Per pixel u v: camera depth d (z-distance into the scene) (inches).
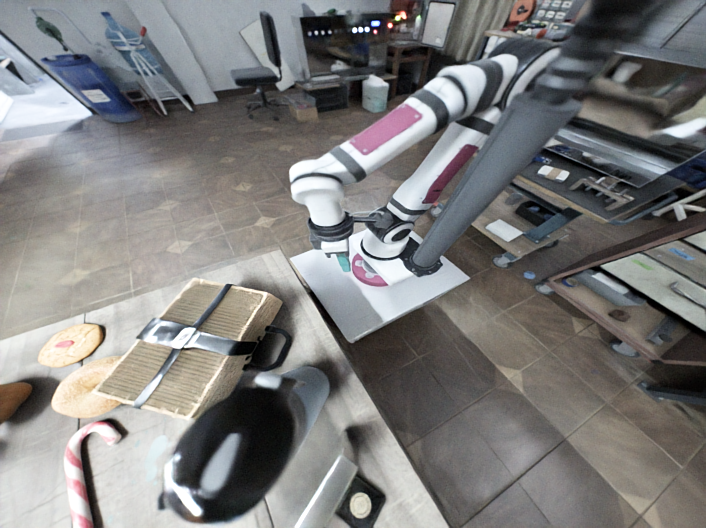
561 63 5.78
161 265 52.39
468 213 11.34
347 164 9.12
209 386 11.20
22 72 123.22
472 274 51.72
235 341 12.36
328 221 11.42
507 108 7.20
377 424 13.03
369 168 9.66
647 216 62.60
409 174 76.17
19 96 115.75
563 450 33.03
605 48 5.25
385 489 11.41
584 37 5.28
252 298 14.18
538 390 37.68
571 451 32.97
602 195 31.83
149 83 98.28
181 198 67.27
